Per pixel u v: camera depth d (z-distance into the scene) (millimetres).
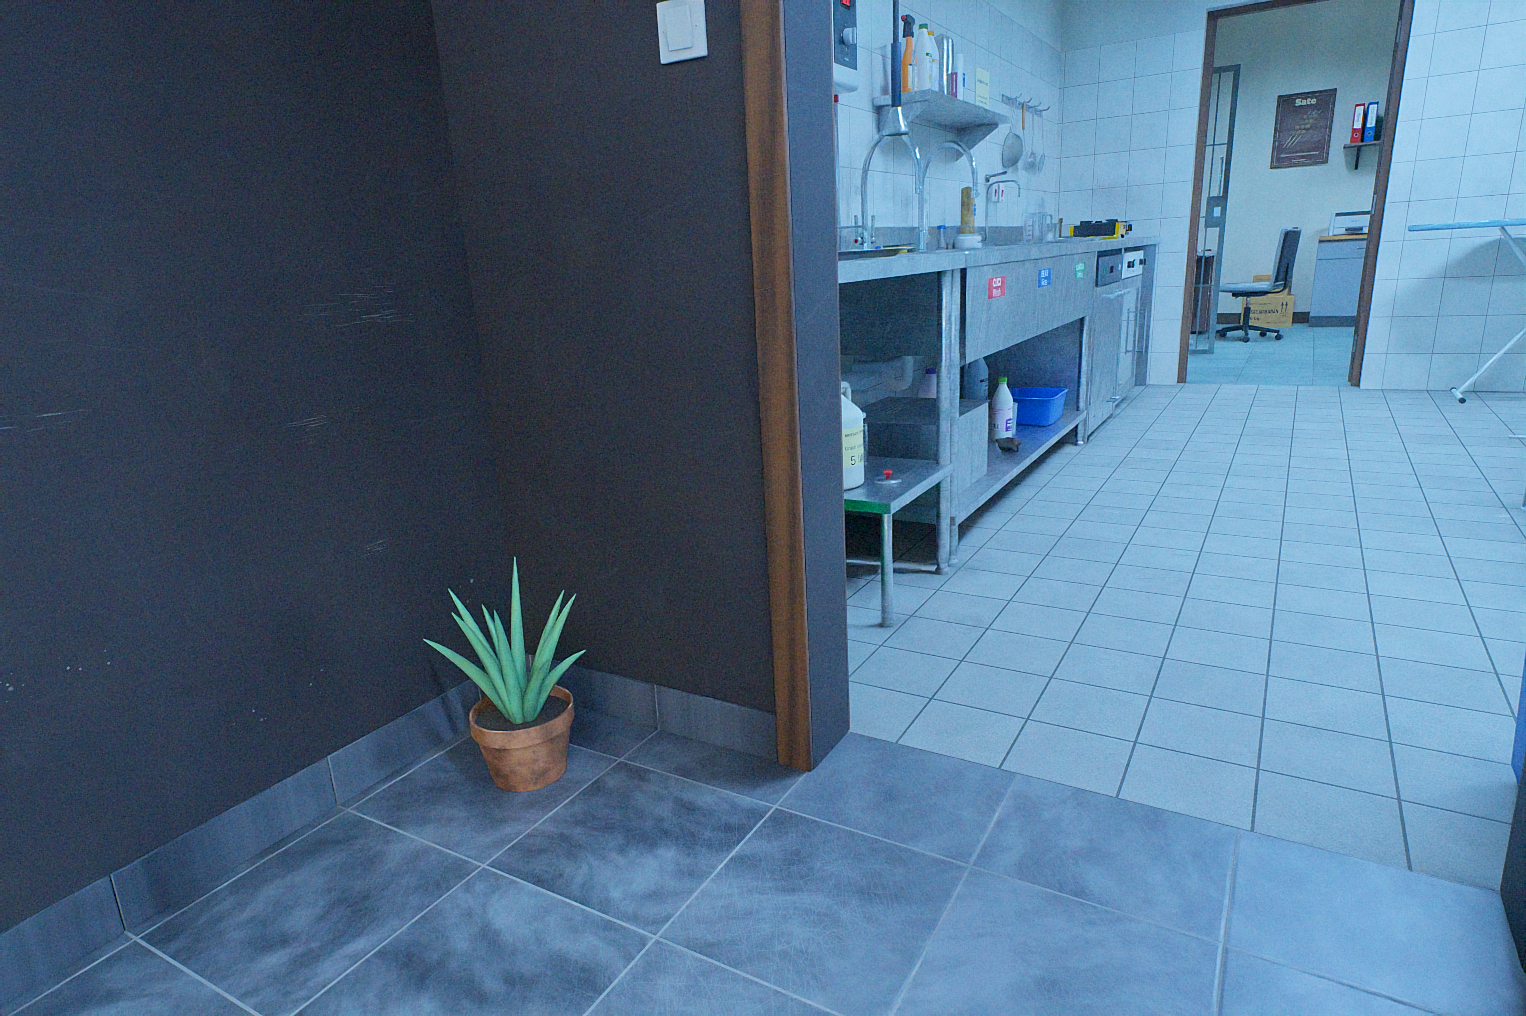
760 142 1375
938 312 2405
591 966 1225
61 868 1271
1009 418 3527
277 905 1381
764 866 1403
